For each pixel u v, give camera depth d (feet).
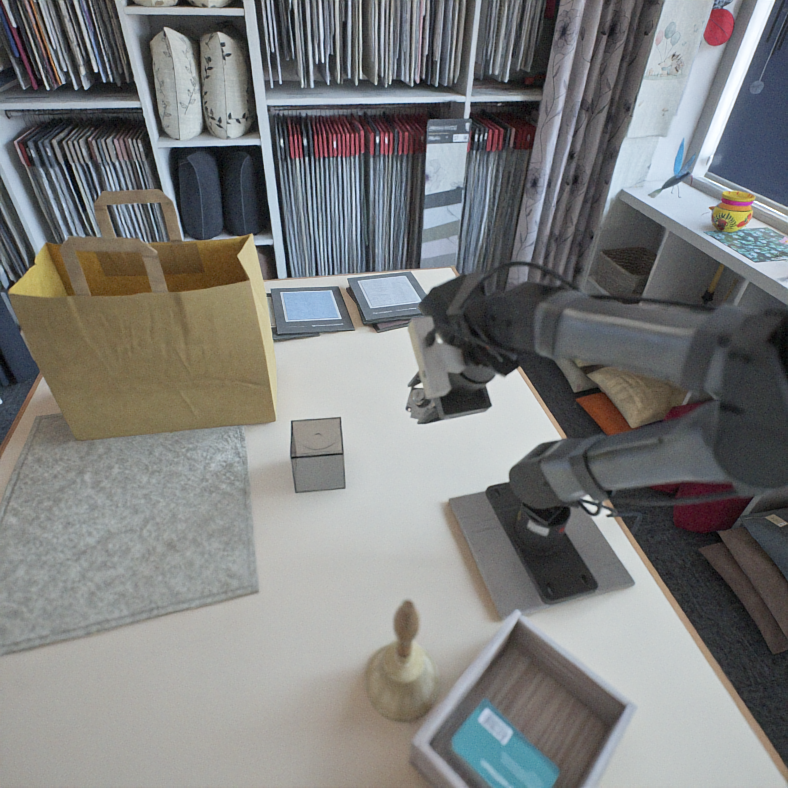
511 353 1.867
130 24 5.871
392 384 3.182
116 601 2.054
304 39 6.767
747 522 5.157
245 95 6.563
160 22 6.886
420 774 1.634
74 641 1.938
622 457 1.672
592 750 1.680
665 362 1.423
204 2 5.785
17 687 1.811
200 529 2.325
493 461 2.698
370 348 3.480
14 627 1.966
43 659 1.886
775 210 5.935
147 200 2.515
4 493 2.459
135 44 5.997
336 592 2.112
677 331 1.382
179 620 2.008
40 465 2.600
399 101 6.755
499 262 8.812
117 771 1.629
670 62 5.928
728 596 5.296
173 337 2.375
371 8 6.191
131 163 6.842
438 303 1.992
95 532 2.301
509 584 2.125
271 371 2.898
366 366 3.321
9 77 6.397
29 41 5.804
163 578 2.136
